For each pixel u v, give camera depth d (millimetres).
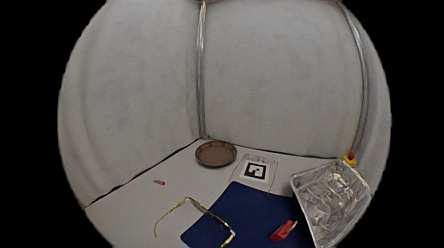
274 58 294
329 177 158
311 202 116
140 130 245
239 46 338
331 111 226
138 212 95
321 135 273
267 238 74
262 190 213
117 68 131
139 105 234
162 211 131
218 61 407
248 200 185
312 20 122
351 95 141
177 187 221
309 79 247
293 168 271
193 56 408
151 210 121
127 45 126
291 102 314
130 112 206
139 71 206
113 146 149
